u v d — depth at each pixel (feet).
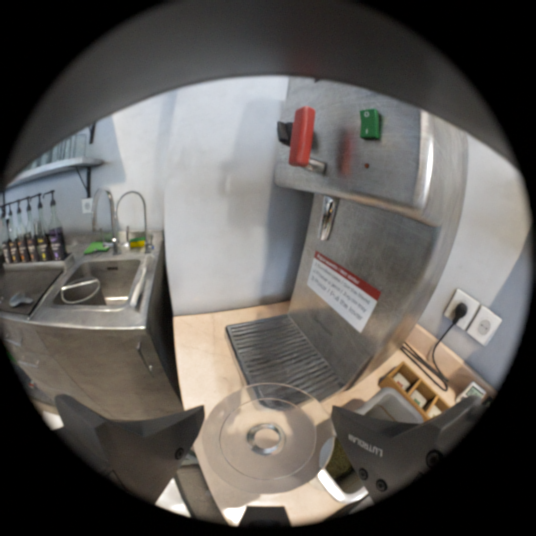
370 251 0.734
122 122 1.923
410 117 0.259
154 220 2.920
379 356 0.705
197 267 1.290
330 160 0.550
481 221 0.662
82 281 1.536
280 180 0.867
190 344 1.123
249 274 1.503
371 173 0.415
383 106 0.316
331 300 0.970
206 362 1.013
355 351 0.789
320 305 1.058
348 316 0.851
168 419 0.180
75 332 0.925
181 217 1.104
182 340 1.139
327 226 0.686
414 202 0.316
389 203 0.383
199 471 1.410
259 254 1.464
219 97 0.858
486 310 0.586
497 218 0.509
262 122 1.041
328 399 0.780
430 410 0.523
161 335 1.896
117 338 1.201
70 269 1.585
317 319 1.082
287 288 1.752
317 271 1.078
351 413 0.210
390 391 0.563
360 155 0.436
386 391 0.568
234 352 0.986
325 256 1.010
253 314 1.544
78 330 0.937
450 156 0.318
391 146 0.337
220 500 0.234
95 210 1.438
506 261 0.447
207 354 1.075
